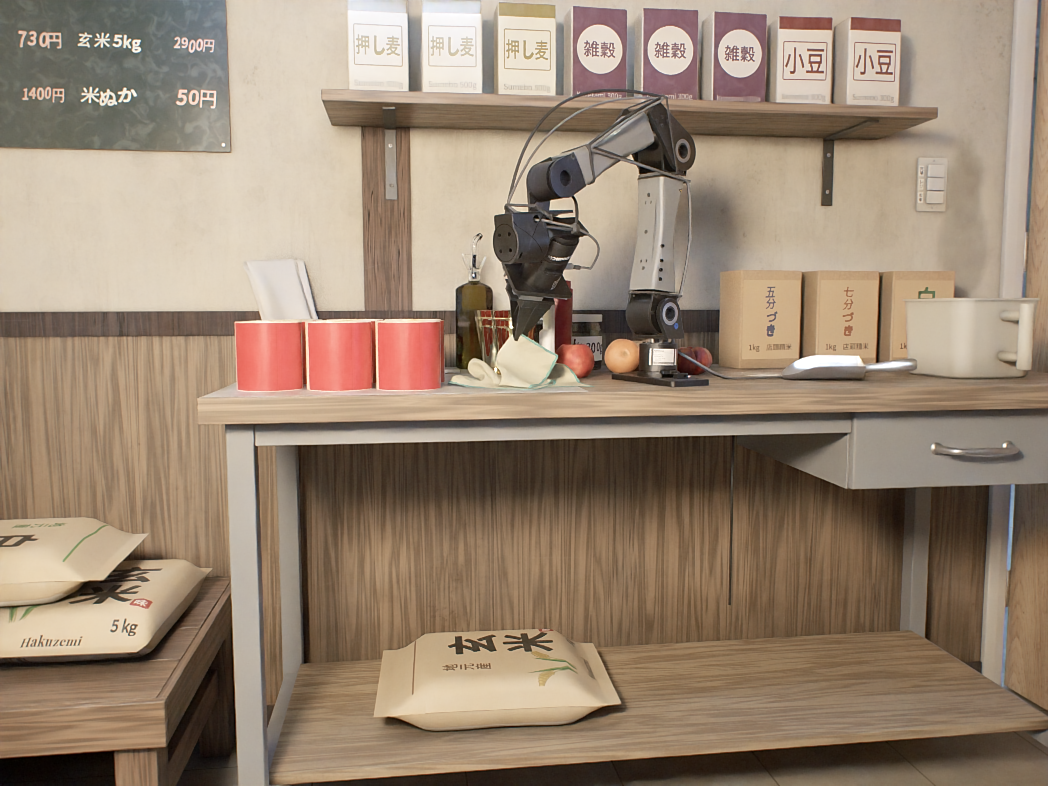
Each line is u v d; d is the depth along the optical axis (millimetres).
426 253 1839
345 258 1817
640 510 1957
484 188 1841
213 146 1754
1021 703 1624
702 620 2002
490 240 1854
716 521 1984
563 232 1278
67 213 1737
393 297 1834
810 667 1789
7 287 1736
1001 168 1992
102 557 1492
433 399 1269
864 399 1358
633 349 1608
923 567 1985
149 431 1799
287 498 1779
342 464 1858
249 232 1787
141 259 1764
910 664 1802
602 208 1879
